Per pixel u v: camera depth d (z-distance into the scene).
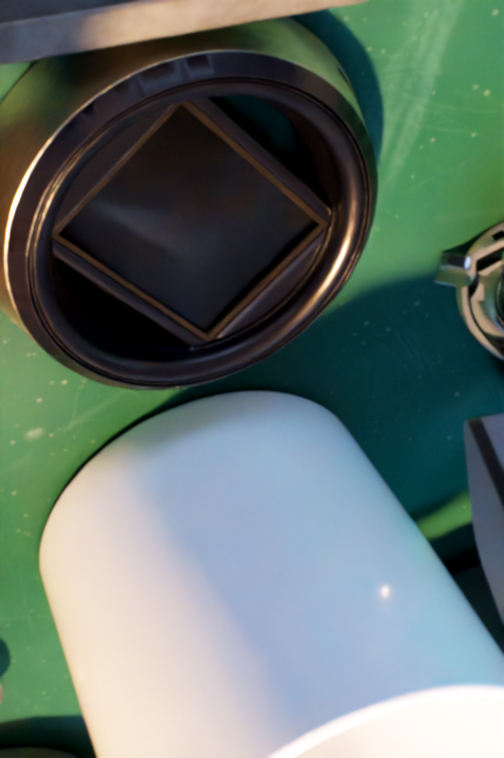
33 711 0.329
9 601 0.296
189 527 0.248
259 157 0.223
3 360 0.247
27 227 0.207
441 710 0.285
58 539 0.273
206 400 0.274
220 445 0.263
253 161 0.224
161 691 0.230
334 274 0.244
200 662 0.227
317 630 0.225
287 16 0.221
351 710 0.212
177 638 0.233
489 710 0.268
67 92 0.202
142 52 0.202
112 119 0.201
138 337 0.243
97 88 0.200
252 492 0.252
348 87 0.228
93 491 0.268
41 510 0.280
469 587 0.349
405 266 0.277
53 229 0.215
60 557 0.271
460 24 0.239
